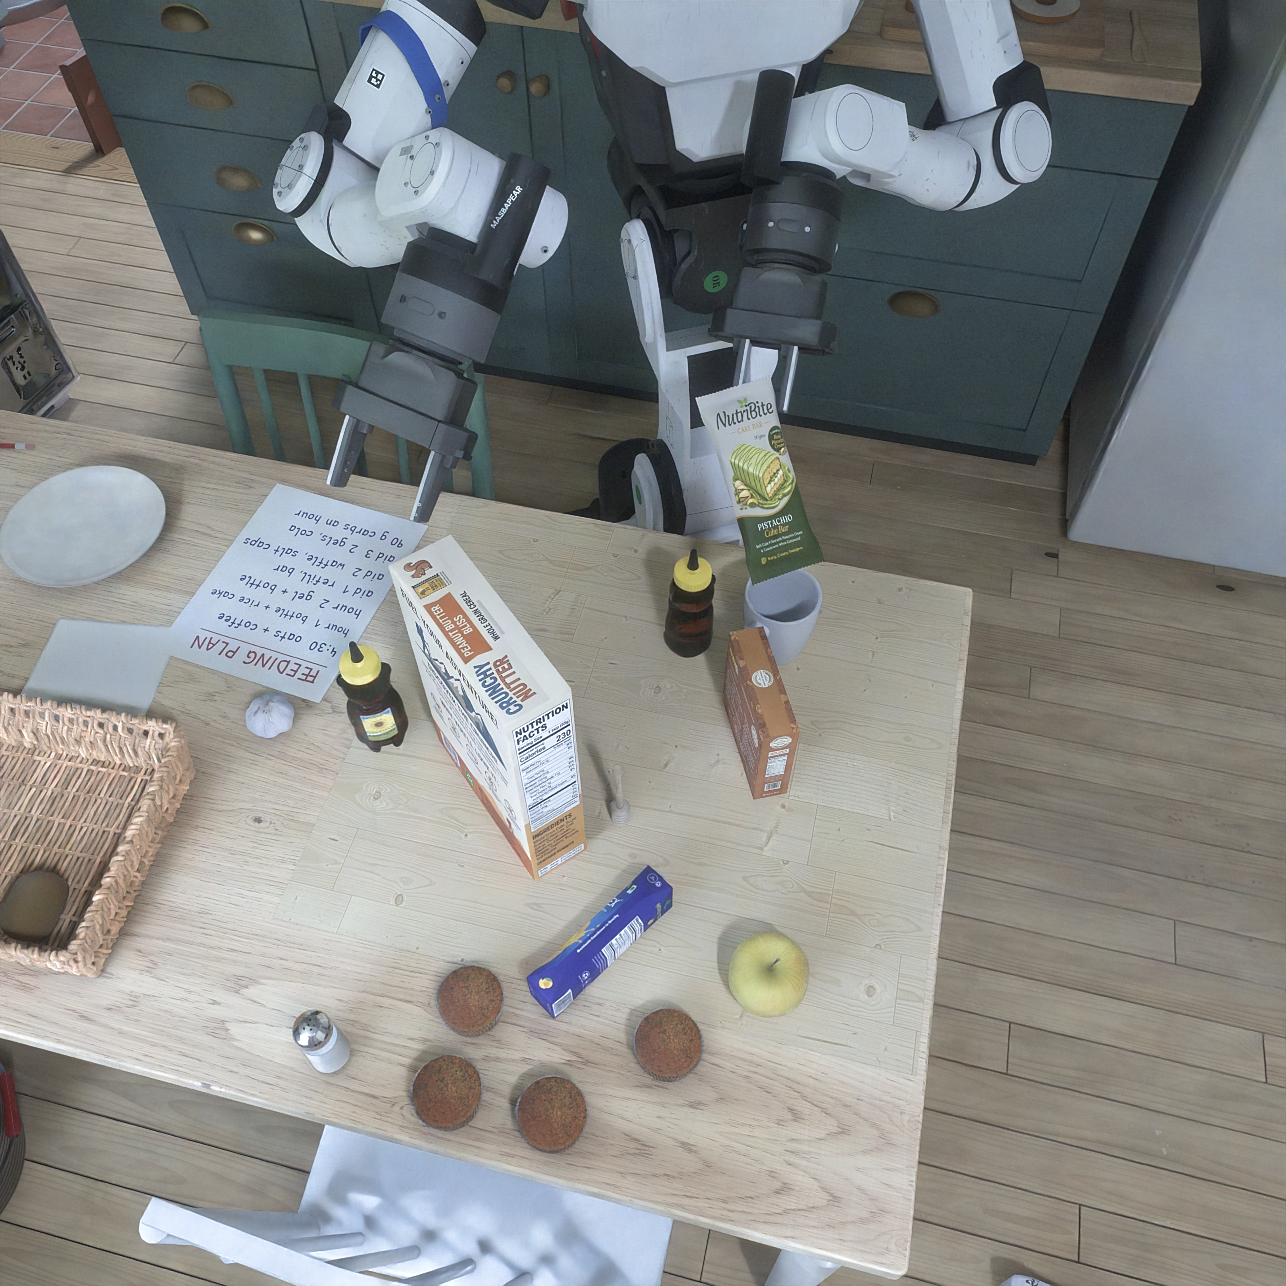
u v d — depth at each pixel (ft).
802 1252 3.213
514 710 3.003
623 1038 3.498
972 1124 5.672
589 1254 4.021
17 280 7.942
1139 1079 5.793
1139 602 7.541
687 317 7.664
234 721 4.163
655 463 5.223
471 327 2.951
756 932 3.687
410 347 2.988
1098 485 7.217
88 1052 3.485
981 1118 5.688
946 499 8.079
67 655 4.335
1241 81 5.696
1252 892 6.368
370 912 3.733
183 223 8.048
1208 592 7.586
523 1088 3.313
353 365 4.879
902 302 7.065
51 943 3.672
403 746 4.094
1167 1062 5.841
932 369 7.520
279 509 4.754
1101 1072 5.813
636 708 4.182
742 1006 3.474
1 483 4.852
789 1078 3.427
